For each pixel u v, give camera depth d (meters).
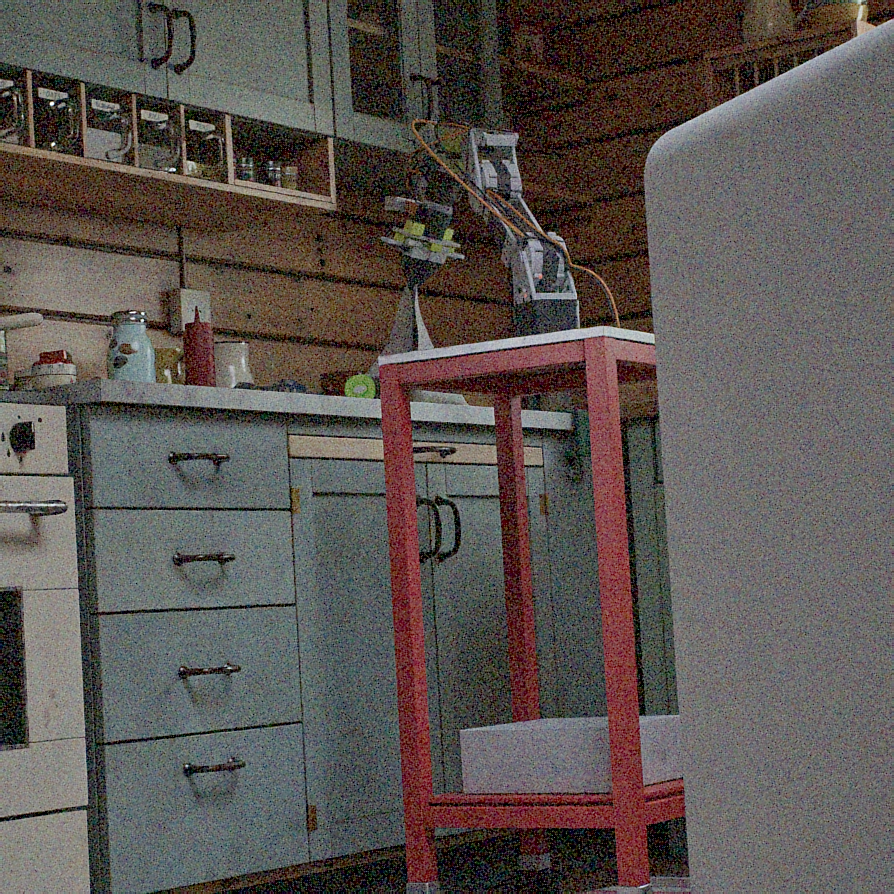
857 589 1.440
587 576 4.303
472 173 3.726
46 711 3.141
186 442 3.416
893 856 1.409
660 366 1.705
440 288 4.981
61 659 3.173
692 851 1.678
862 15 4.568
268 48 4.106
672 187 1.678
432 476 3.924
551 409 4.277
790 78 1.528
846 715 1.457
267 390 3.718
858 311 1.430
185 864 3.330
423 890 3.417
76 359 4.043
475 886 4.034
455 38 4.764
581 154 5.122
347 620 3.707
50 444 3.211
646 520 4.324
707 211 1.627
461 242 5.064
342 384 4.409
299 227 4.596
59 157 3.639
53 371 3.406
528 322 3.521
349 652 3.704
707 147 1.624
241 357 4.135
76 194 3.920
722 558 1.620
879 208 1.403
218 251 4.385
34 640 3.135
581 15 5.132
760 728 1.566
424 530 3.890
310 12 4.204
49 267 4.008
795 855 1.525
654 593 4.309
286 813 3.526
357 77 4.766
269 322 4.490
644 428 4.333
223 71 3.997
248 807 3.455
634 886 3.223
